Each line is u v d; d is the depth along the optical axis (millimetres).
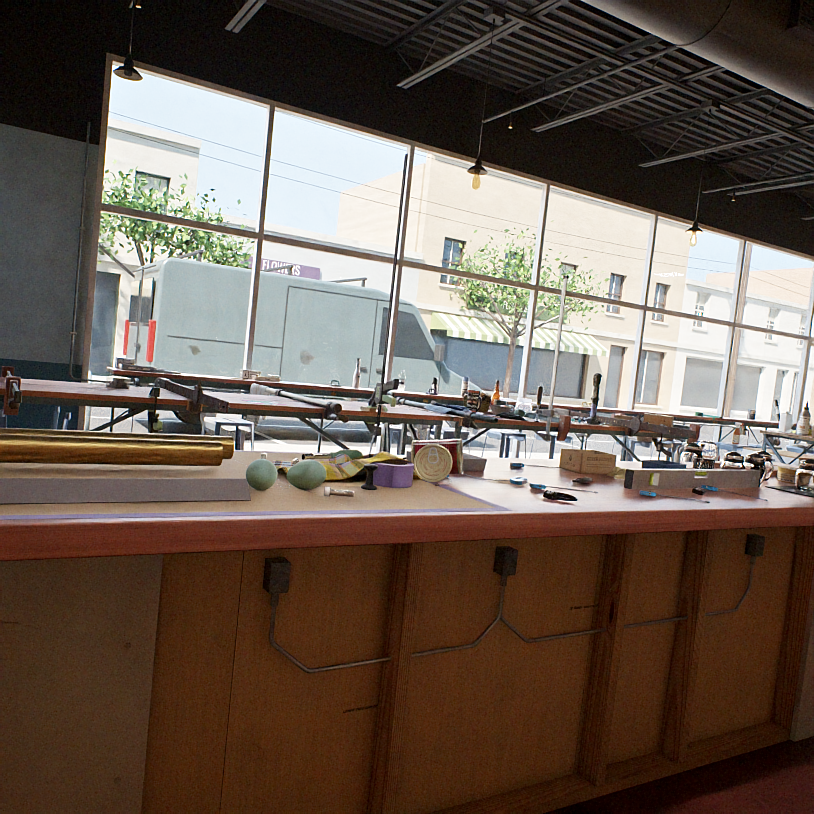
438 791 2171
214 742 1796
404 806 2113
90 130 5503
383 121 6718
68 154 5445
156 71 5701
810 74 4113
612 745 2544
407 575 1931
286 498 1332
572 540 2340
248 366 6329
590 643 2433
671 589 2615
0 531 973
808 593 2919
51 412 5574
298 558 1858
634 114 7664
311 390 6297
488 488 1689
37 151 5341
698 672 2746
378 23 6214
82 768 1534
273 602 1804
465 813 2175
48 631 1472
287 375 10532
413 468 1602
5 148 5238
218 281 9886
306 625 1890
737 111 6040
